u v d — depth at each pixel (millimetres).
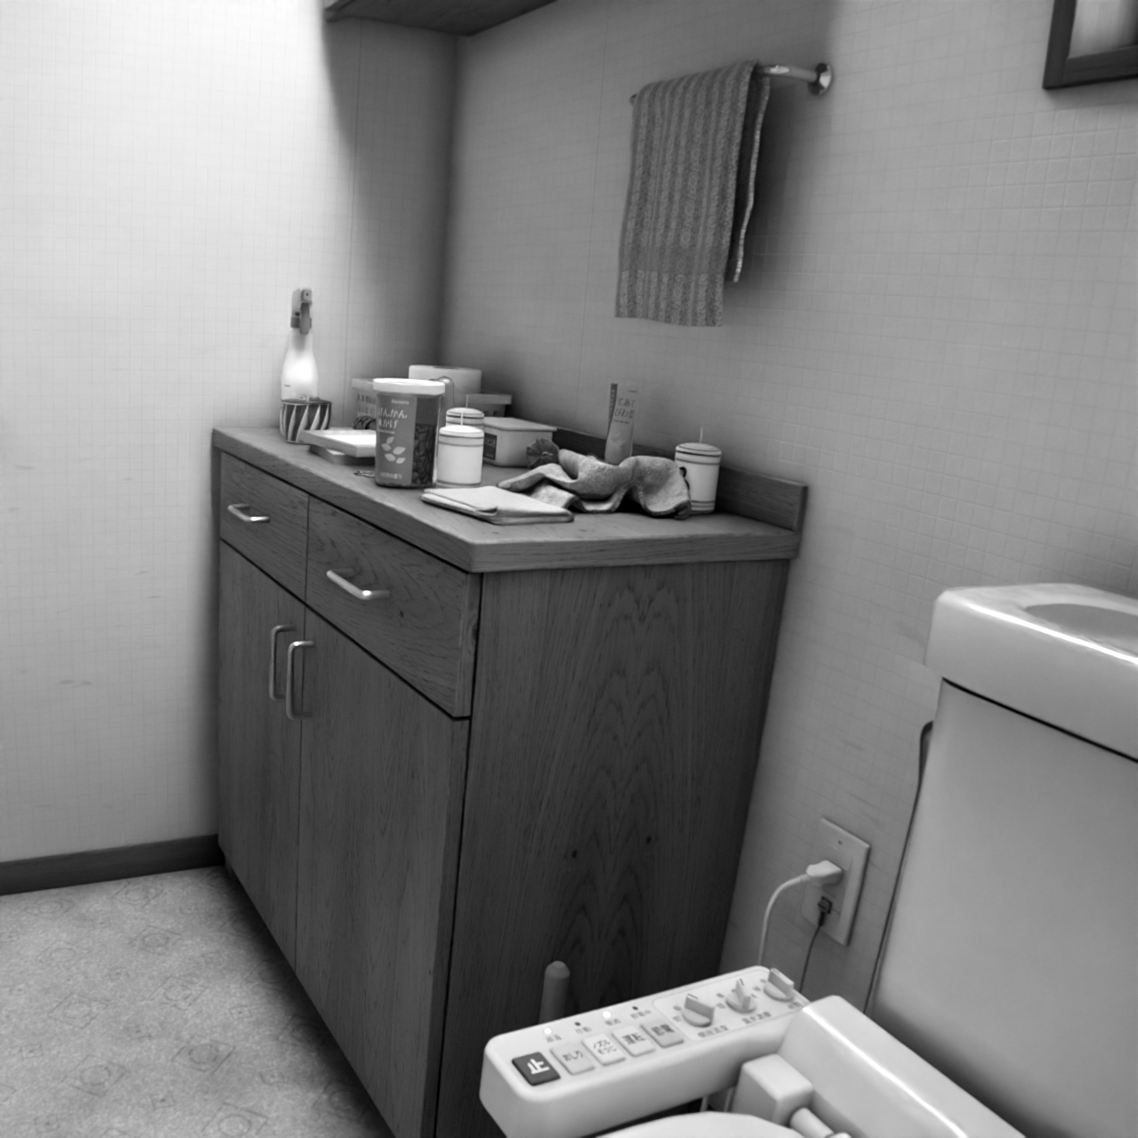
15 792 1798
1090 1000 648
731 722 1179
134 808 1897
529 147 1549
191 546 1800
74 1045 1469
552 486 1195
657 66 1264
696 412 1269
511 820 1091
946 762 747
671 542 1056
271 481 1488
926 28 908
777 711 1183
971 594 739
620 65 1331
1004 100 847
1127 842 620
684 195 1126
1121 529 797
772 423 1154
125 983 1620
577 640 1058
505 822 1089
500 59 1599
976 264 895
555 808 1110
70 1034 1492
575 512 1143
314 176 1696
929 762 768
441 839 1071
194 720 1895
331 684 1326
